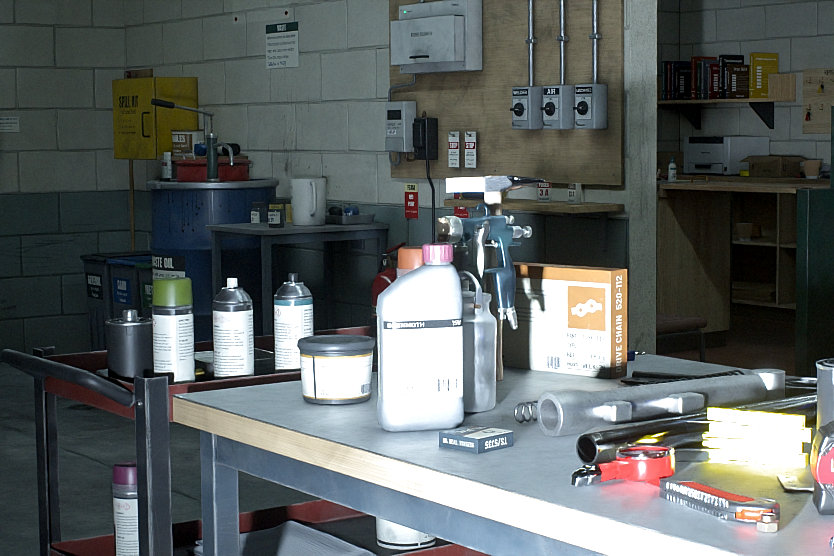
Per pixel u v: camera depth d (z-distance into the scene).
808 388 2.153
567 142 5.974
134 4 8.864
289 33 7.551
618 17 5.710
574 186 5.752
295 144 7.578
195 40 8.317
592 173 5.872
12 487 5.638
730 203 9.029
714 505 1.539
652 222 5.810
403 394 1.985
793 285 10.233
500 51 6.261
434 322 1.988
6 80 8.625
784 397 2.125
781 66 10.713
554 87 5.913
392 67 6.859
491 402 2.133
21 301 8.759
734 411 1.809
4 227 8.676
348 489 1.973
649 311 5.831
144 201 8.909
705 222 8.922
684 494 1.586
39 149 8.760
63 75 8.811
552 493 1.653
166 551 2.481
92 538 2.878
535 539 1.683
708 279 8.966
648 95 5.757
